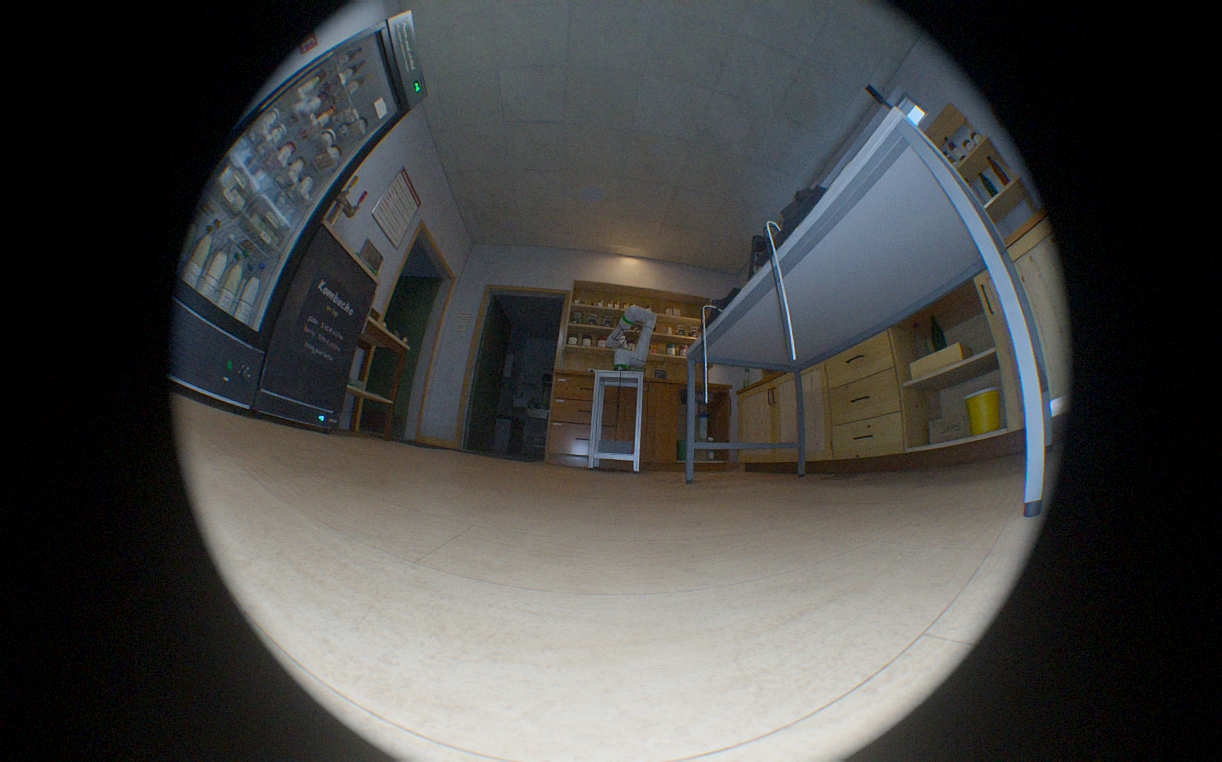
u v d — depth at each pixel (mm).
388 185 1672
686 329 3793
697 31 1147
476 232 3547
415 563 194
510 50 1303
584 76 1621
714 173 2540
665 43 1293
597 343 3426
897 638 67
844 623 113
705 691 84
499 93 1697
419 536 265
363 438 1363
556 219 3375
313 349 846
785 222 696
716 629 150
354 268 1061
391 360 2888
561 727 57
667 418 2846
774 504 682
